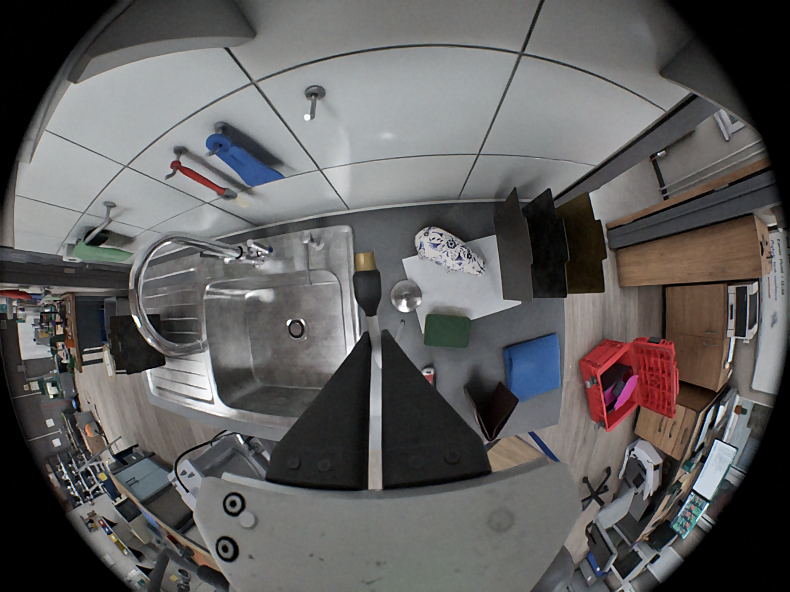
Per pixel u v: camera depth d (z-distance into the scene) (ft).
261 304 2.484
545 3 0.214
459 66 0.524
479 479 0.175
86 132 0.228
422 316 1.724
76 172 0.331
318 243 1.733
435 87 0.629
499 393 1.565
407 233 1.754
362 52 0.467
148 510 2.250
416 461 0.192
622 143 0.723
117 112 0.279
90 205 0.602
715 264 1.418
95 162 0.387
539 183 1.371
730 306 1.518
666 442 2.470
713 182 1.064
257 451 3.476
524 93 0.603
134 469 3.693
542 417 1.615
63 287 1.876
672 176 3.458
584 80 0.447
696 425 1.647
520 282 1.235
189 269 1.910
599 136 0.737
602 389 3.636
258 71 0.447
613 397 3.679
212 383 1.850
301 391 2.336
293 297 2.454
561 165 1.092
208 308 1.931
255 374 2.468
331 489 0.181
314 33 0.367
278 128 0.748
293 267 1.807
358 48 0.446
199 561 1.910
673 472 2.399
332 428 0.238
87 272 2.522
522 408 1.636
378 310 1.752
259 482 0.179
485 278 1.696
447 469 0.181
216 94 0.470
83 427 4.726
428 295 1.725
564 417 4.294
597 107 0.555
